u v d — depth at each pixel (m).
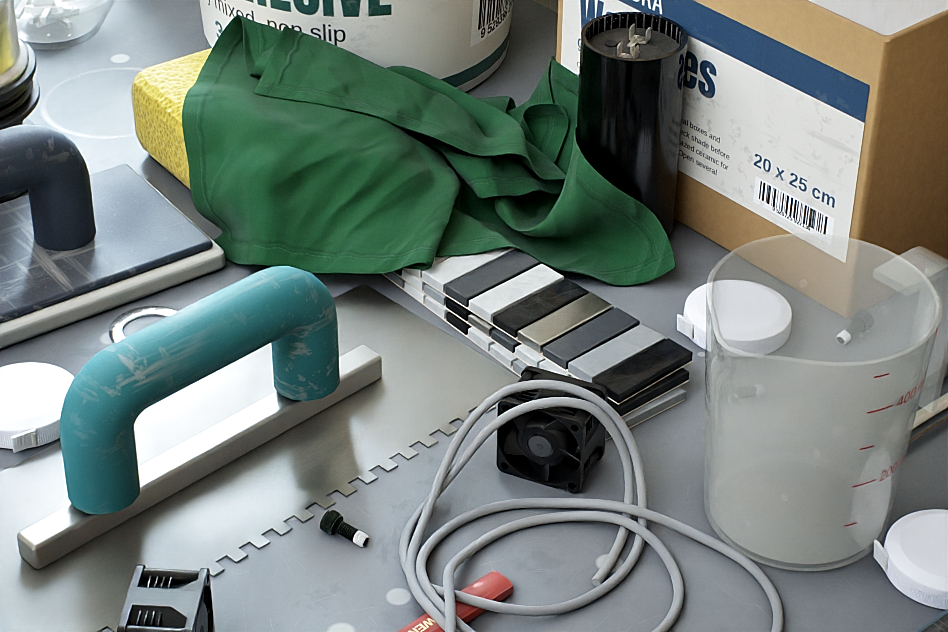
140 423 0.924
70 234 1.005
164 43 1.228
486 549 0.857
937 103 0.960
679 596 0.828
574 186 1.013
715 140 1.021
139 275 1.002
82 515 0.851
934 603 0.828
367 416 0.929
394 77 1.086
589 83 0.997
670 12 1.011
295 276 0.881
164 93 1.076
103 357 0.830
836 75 0.940
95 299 0.988
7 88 1.036
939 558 0.835
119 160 1.116
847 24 0.923
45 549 0.839
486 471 0.899
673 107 1.002
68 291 0.982
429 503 0.867
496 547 0.858
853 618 0.825
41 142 0.976
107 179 1.066
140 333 0.842
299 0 1.113
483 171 1.049
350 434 0.918
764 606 0.830
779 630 0.813
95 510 0.847
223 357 0.855
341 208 1.017
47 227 1.003
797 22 0.947
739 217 1.029
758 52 0.974
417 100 1.073
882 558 0.844
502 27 1.187
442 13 1.132
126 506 0.851
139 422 0.924
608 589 0.833
